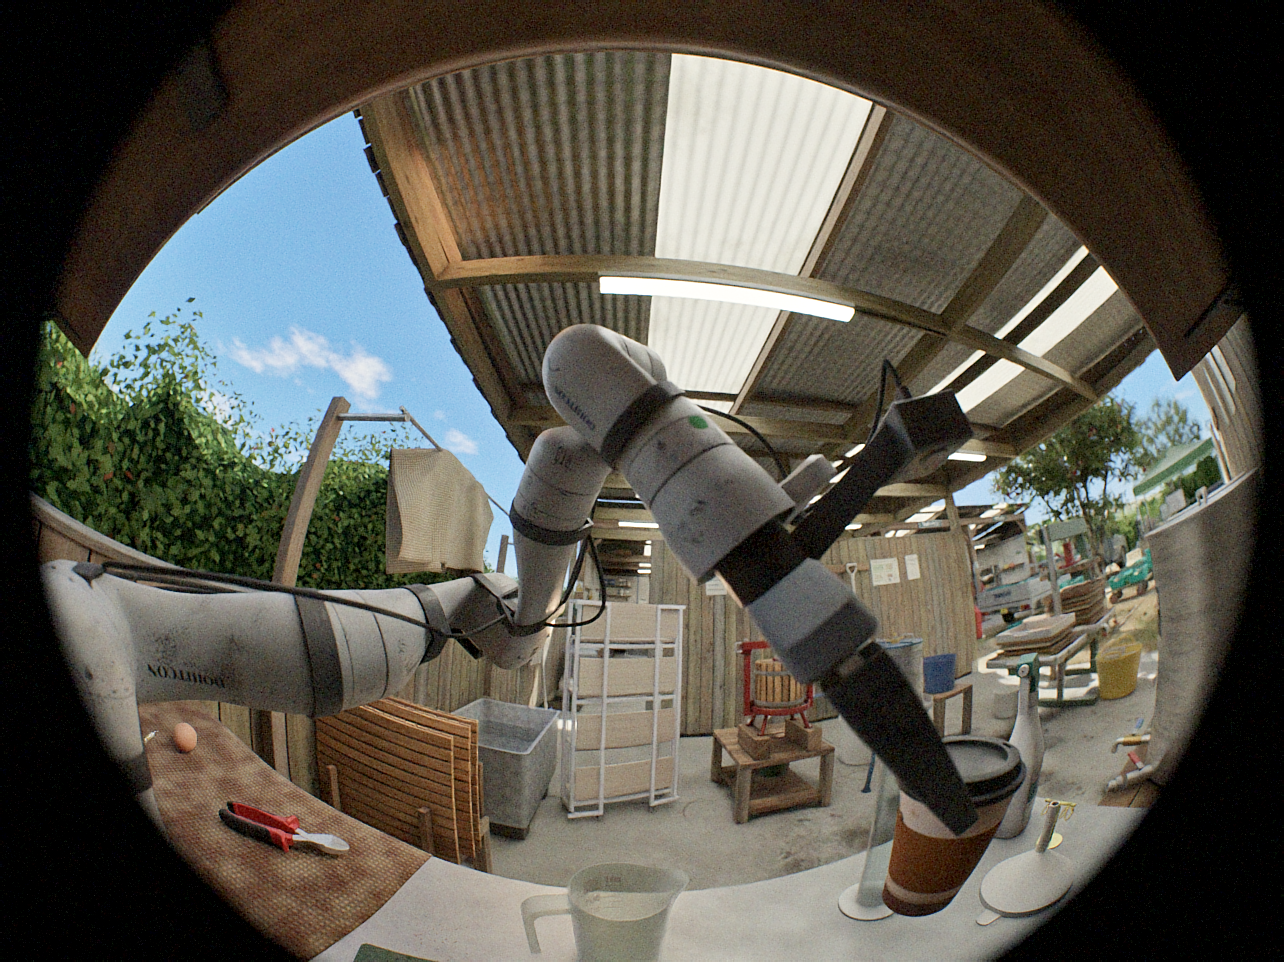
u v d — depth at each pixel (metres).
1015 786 0.053
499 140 1.037
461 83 0.742
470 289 1.716
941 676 1.667
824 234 1.283
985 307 1.565
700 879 0.703
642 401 0.205
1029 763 0.137
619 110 0.955
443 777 0.548
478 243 1.553
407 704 0.753
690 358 2.522
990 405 2.634
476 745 0.727
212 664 0.072
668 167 1.199
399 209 0.978
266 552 1.000
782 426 2.601
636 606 1.808
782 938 0.096
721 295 1.375
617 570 10.671
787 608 0.132
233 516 0.872
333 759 0.493
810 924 0.107
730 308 2.020
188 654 0.060
